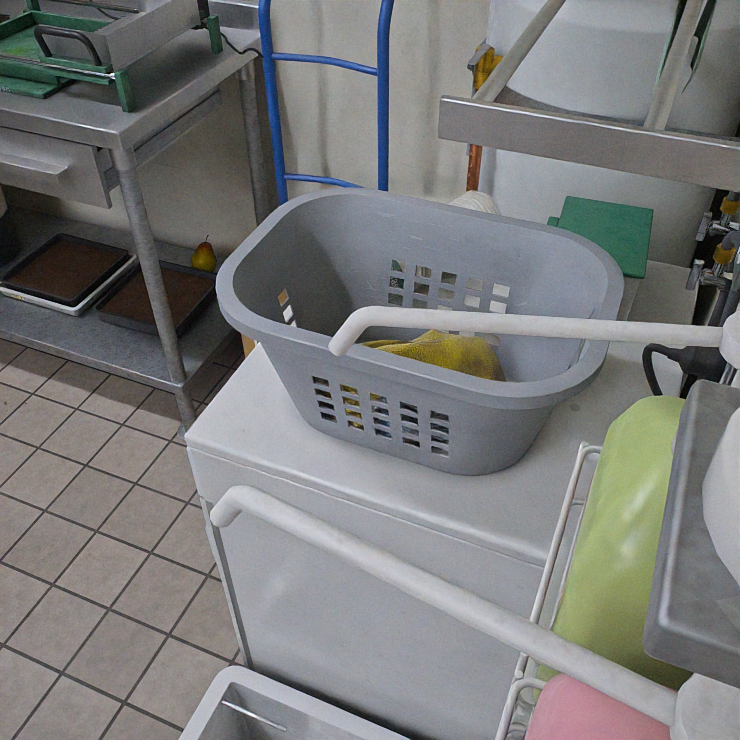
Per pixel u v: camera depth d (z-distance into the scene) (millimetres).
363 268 979
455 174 1849
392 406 788
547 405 685
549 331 392
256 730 1358
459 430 773
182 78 1582
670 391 957
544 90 1147
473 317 395
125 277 2164
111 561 1760
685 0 872
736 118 1195
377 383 764
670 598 117
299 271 941
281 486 894
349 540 293
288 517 302
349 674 1170
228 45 1720
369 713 1240
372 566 287
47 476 1948
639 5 1037
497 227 885
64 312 2118
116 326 2080
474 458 817
